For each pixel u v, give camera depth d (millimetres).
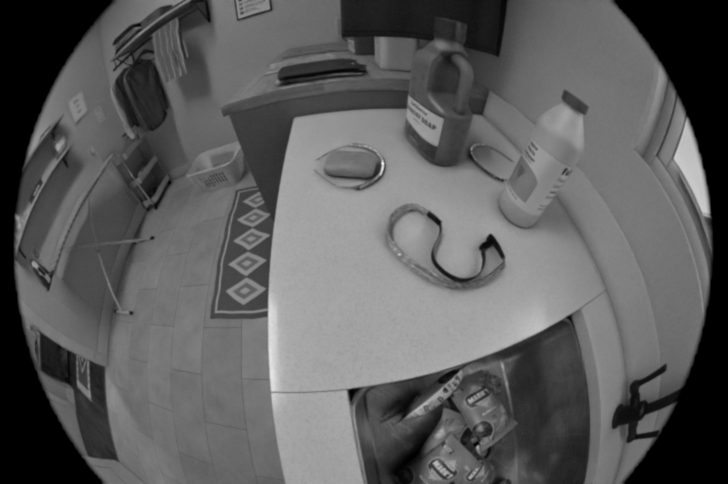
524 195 282
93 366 647
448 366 219
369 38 678
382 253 302
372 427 396
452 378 344
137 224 1539
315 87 487
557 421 222
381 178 387
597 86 160
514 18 261
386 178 387
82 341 519
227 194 1711
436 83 306
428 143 386
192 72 1105
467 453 267
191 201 1698
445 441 299
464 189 375
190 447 626
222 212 1592
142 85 782
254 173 688
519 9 220
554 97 298
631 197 172
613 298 225
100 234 972
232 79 1330
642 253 155
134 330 984
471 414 338
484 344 229
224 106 459
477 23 294
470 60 551
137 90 724
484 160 434
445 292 269
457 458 264
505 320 244
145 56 672
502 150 469
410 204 332
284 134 594
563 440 180
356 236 318
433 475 253
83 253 729
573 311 237
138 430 536
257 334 1088
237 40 1035
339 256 300
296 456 160
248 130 550
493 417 313
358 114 544
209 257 1357
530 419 305
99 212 947
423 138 393
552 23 162
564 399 227
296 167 410
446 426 346
